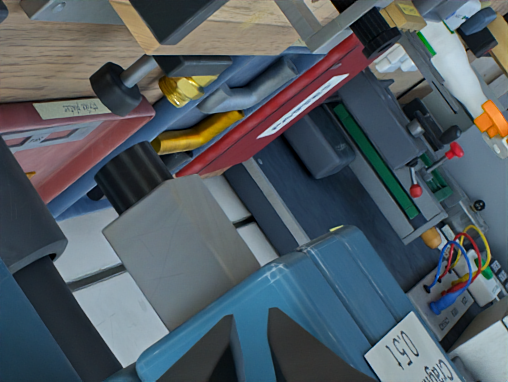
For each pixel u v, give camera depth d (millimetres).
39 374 325
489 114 1460
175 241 287
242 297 257
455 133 1649
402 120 1684
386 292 295
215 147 1282
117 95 720
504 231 2229
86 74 795
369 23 624
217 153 1286
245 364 258
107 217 1253
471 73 1490
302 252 273
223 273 283
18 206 532
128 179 293
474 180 2239
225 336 208
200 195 296
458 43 1481
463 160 2242
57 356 337
